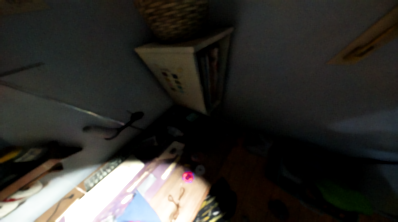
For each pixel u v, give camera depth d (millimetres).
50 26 251
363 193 605
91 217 240
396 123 408
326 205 732
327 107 490
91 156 509
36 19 234
